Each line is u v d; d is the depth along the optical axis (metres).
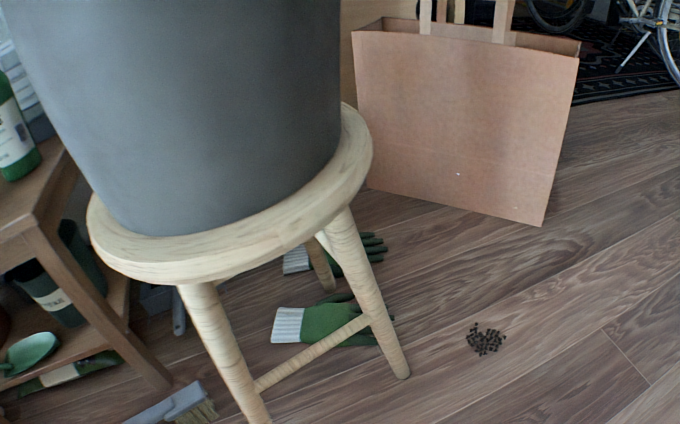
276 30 0.198
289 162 0.267
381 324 0.492
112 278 0.530
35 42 0.126
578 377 0.604
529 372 0.613
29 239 0.301
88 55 0.141
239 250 0.249
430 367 0.621
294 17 0.204
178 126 0.194
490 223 0.874
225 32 0.175
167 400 0.485
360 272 0.423
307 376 0.603
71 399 0.518
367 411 0.564
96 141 0.183
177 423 0.495
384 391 0.589
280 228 0.261
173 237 0.253
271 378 0.413
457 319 0.689
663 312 0.694
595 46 2.051
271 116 0.231
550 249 0.817
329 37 0.250
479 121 0.746
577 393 0.583
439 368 0.620
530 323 0.683
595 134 1.208
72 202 0.596
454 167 0.839
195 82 0.182
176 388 0.567
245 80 0.202
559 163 1.065
